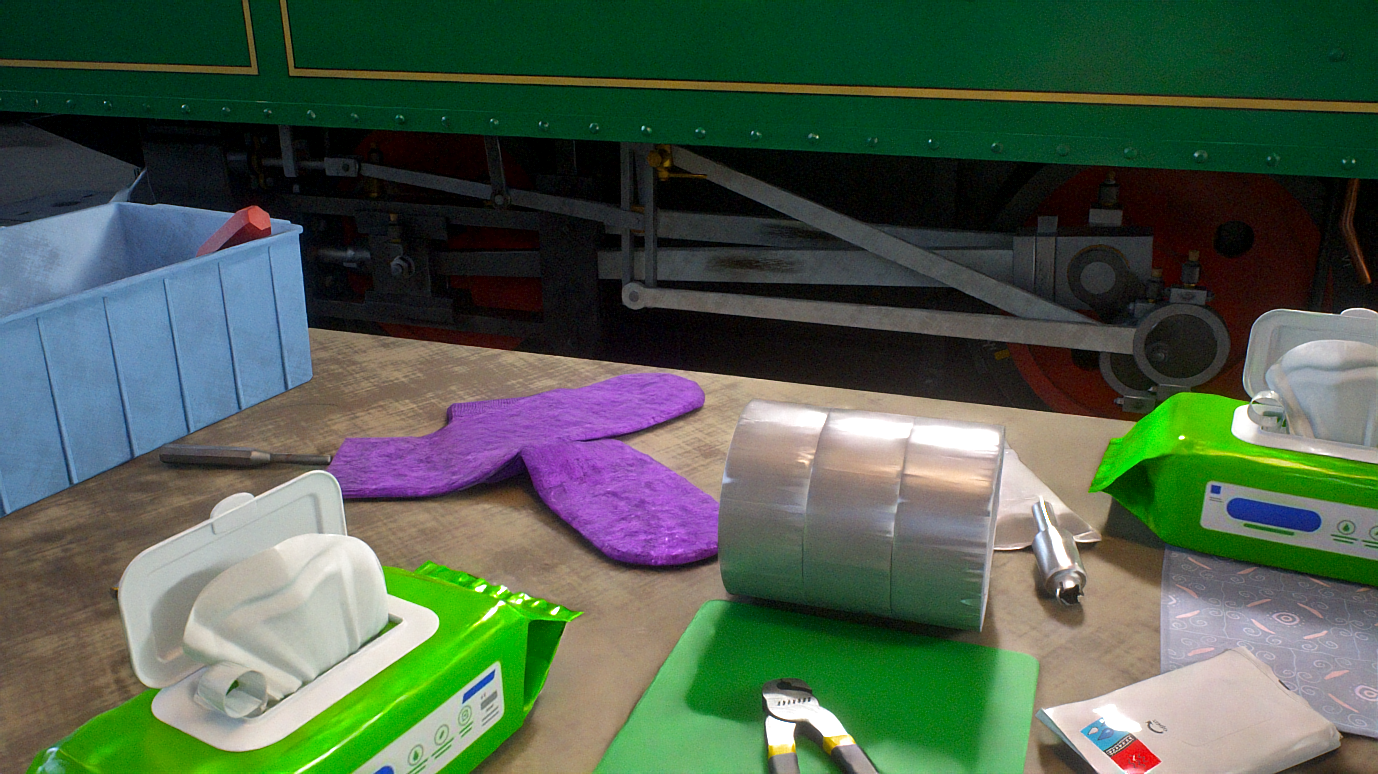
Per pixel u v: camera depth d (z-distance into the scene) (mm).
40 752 492
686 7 2108
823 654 668
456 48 2287
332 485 583
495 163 2712
